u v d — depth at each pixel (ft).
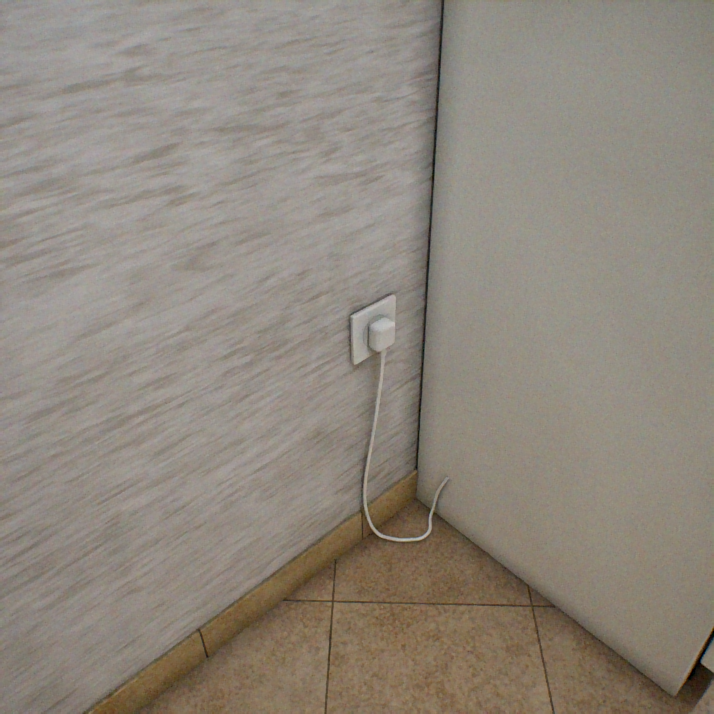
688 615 2.870
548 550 3.404
